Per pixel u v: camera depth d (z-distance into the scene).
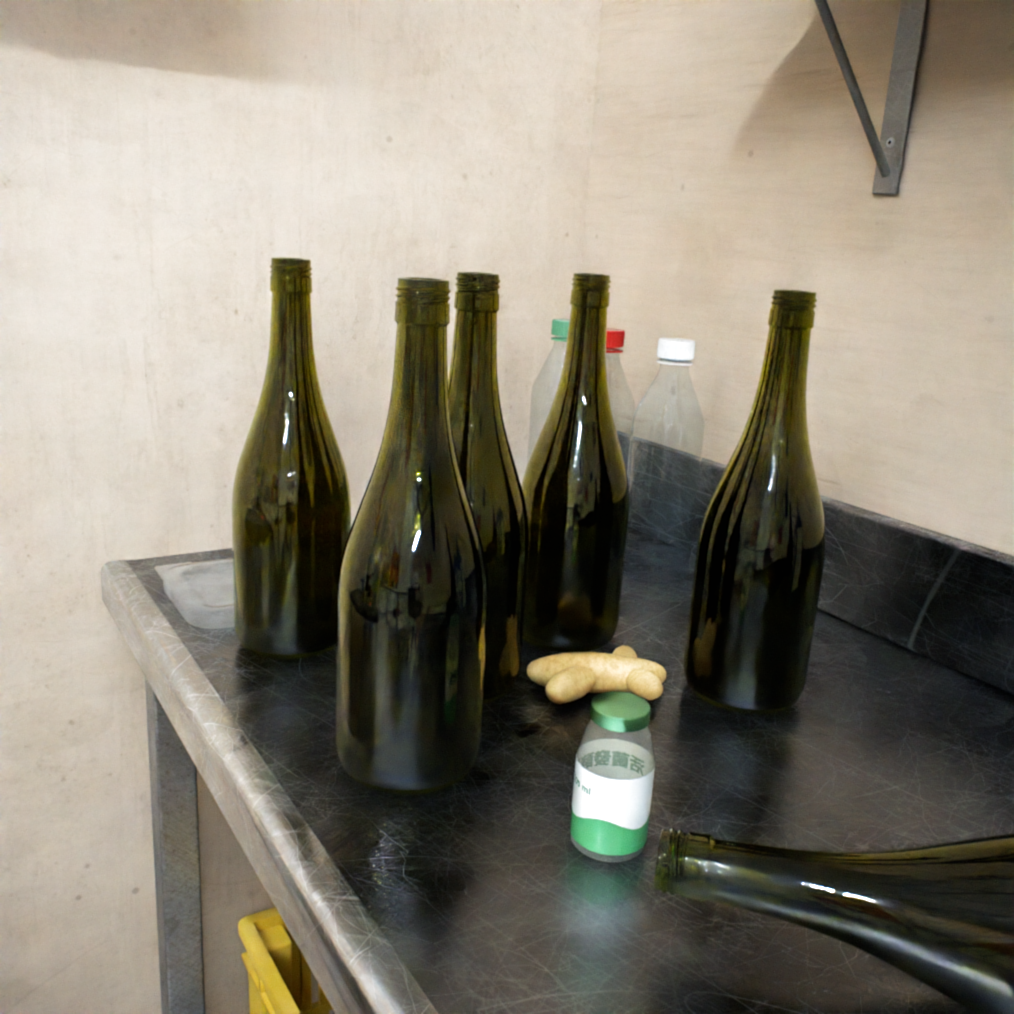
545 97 1.083
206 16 0.880
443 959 0.431
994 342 0.741
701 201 0.988
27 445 0.895
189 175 0.908
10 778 0.967
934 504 0.798
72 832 1.016
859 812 0.564
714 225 0.976
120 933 1.076
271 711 0.639
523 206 1.104
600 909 0.469
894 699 0.709
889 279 0.813
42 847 1.003
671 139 1.016
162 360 0.939
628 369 1.113
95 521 0.946
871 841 0.536
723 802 0.566
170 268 0.921
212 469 0.994
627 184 1.083
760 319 0.937
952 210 0.759
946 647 0.768
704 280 0.996
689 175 0.999
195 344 0.952
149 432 0.951
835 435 0.876
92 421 0.920
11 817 0.978
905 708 0.696
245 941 0.955
